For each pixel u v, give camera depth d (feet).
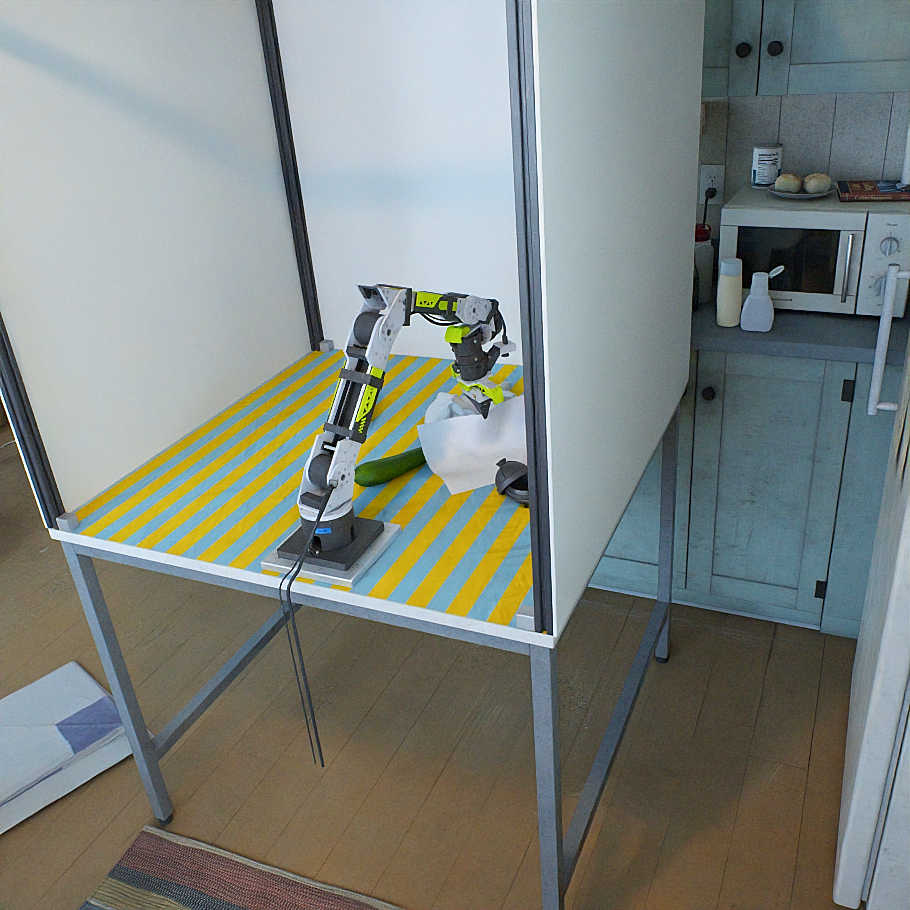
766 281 7.139
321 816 7.012
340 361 8.021
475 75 6.629
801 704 7.669
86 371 5.900
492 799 7.032
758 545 8.155
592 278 4.182
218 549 5.377
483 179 6.976
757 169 7.928
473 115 6.775
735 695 7.828
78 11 5.471
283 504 5.801
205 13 6.483
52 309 5.585
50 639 9.312
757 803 6.796
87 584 5.955
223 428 6.932
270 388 7.584
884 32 6.690
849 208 7.119
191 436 6.847
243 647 7.828
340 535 5.067
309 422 6.905
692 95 5.793
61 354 5.694
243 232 7.203
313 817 7.010
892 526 5.240
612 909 6.113
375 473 5.808
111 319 6.041
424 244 7.447
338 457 4.976
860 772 5.296
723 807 6.788
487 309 5.758
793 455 7.623
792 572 8.137
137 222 6.144
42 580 10.322
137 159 6.070
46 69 5.317
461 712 7.910
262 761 7.576
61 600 9.933
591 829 6.708
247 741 7.796
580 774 7.185
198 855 6.747
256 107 7.150
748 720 7.556
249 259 7.318
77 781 7.449
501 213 7.045
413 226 7.412
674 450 7.218
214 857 6.722
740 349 7.238
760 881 6.210
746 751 7.257
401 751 7.555
